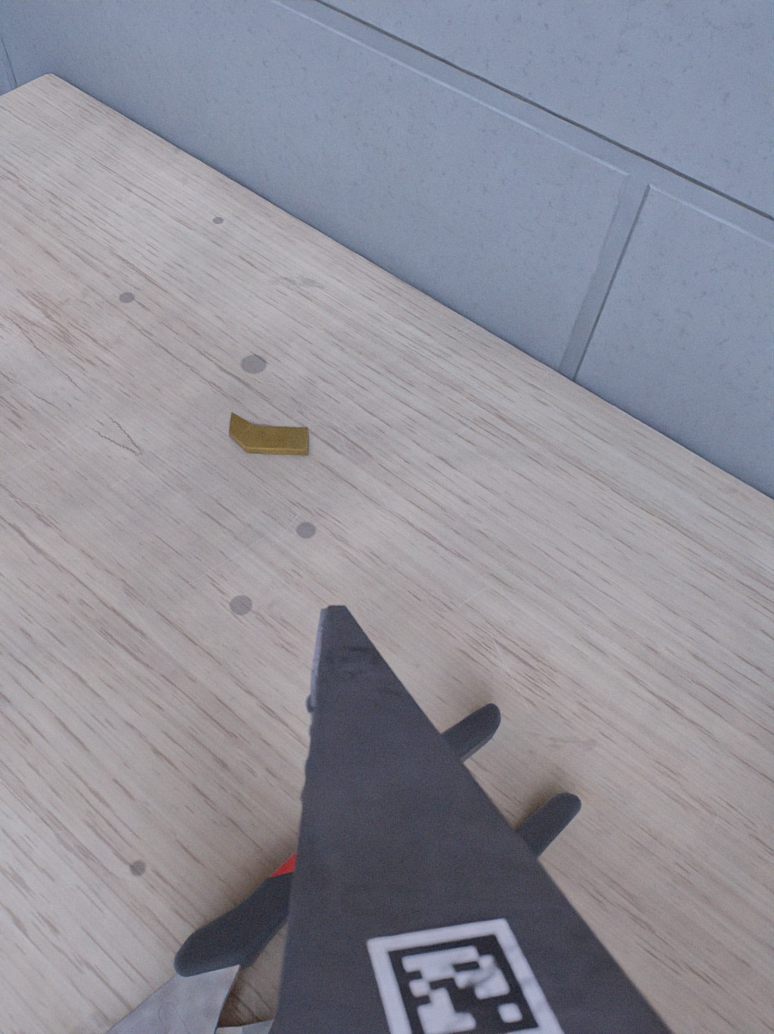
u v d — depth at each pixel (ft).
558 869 0.822
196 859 0.806
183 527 1.011
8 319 1.182
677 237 0.946
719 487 1.095
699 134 0.854
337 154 1.209
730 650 0.965
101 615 0.941
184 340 1.181
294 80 1.168
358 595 0.975
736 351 0.994
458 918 0.251
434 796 0.311
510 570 1.006
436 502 1.054
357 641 0.450
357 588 0.980
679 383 1.081
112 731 0.870
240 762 0.860
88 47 1.427
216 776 0.851
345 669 0.416
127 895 0.785
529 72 0.930
